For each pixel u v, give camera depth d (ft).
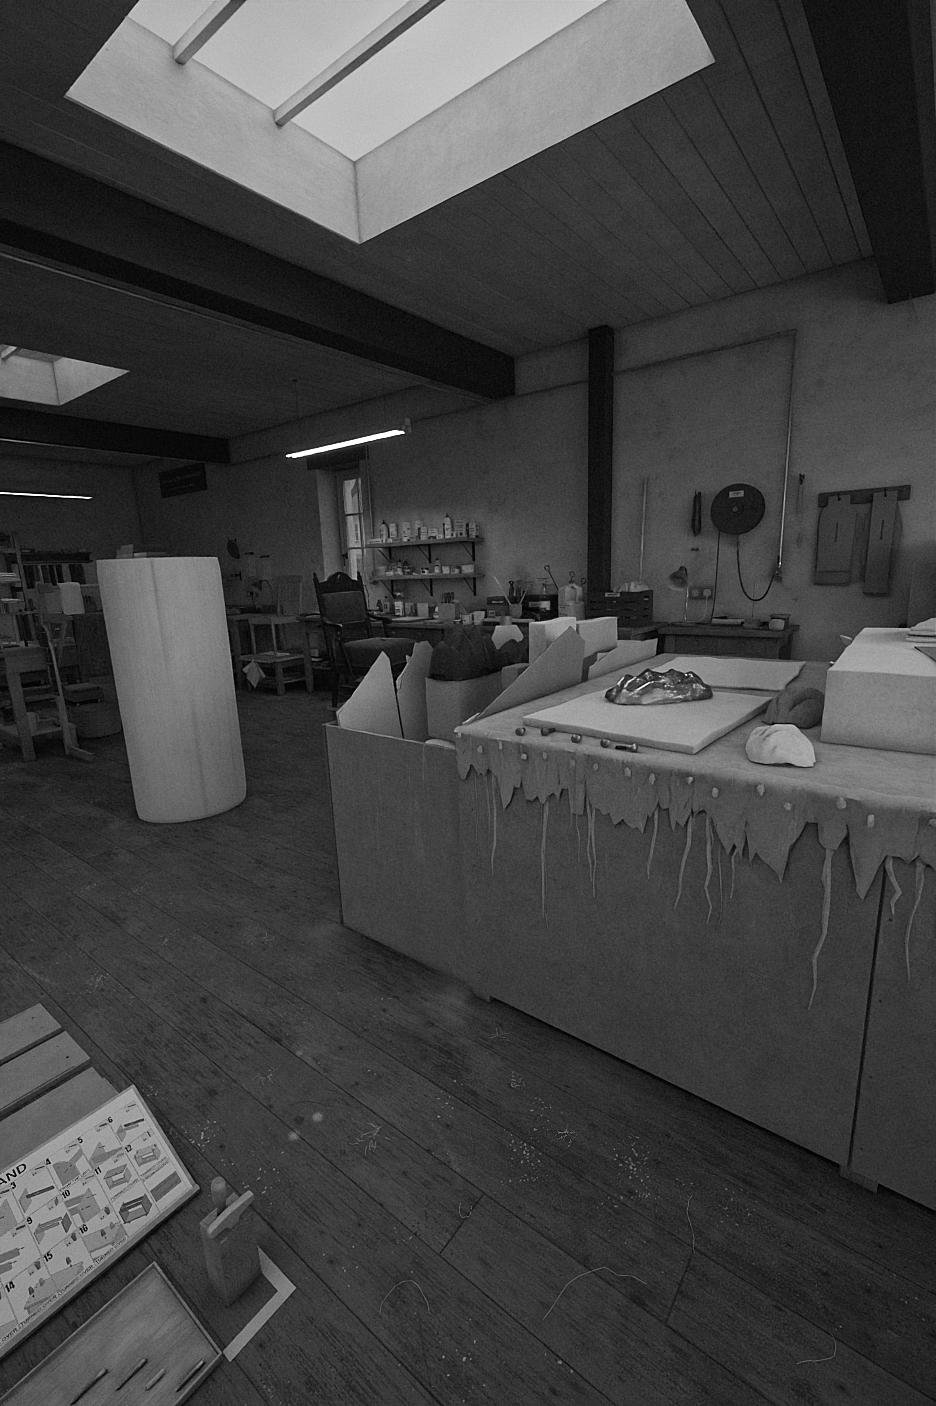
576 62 7.884
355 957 7.134
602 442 15.155
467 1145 4.762
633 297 13.125
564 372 15.874
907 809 3.655
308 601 24.045
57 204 8.246
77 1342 3.611
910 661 5.033
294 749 15.651
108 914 8.264
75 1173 4.354
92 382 17.924
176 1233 4.208
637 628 14.218
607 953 5.253
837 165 8.911
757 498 13.285
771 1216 4.164
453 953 6.622
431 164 9.437
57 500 28.066
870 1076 4.130
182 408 20.331
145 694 10.710
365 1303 3.762
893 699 4.598
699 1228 4.108
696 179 9.112
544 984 5.761
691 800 4.495
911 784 3.981
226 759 11.630
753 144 8.383
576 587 15.429
